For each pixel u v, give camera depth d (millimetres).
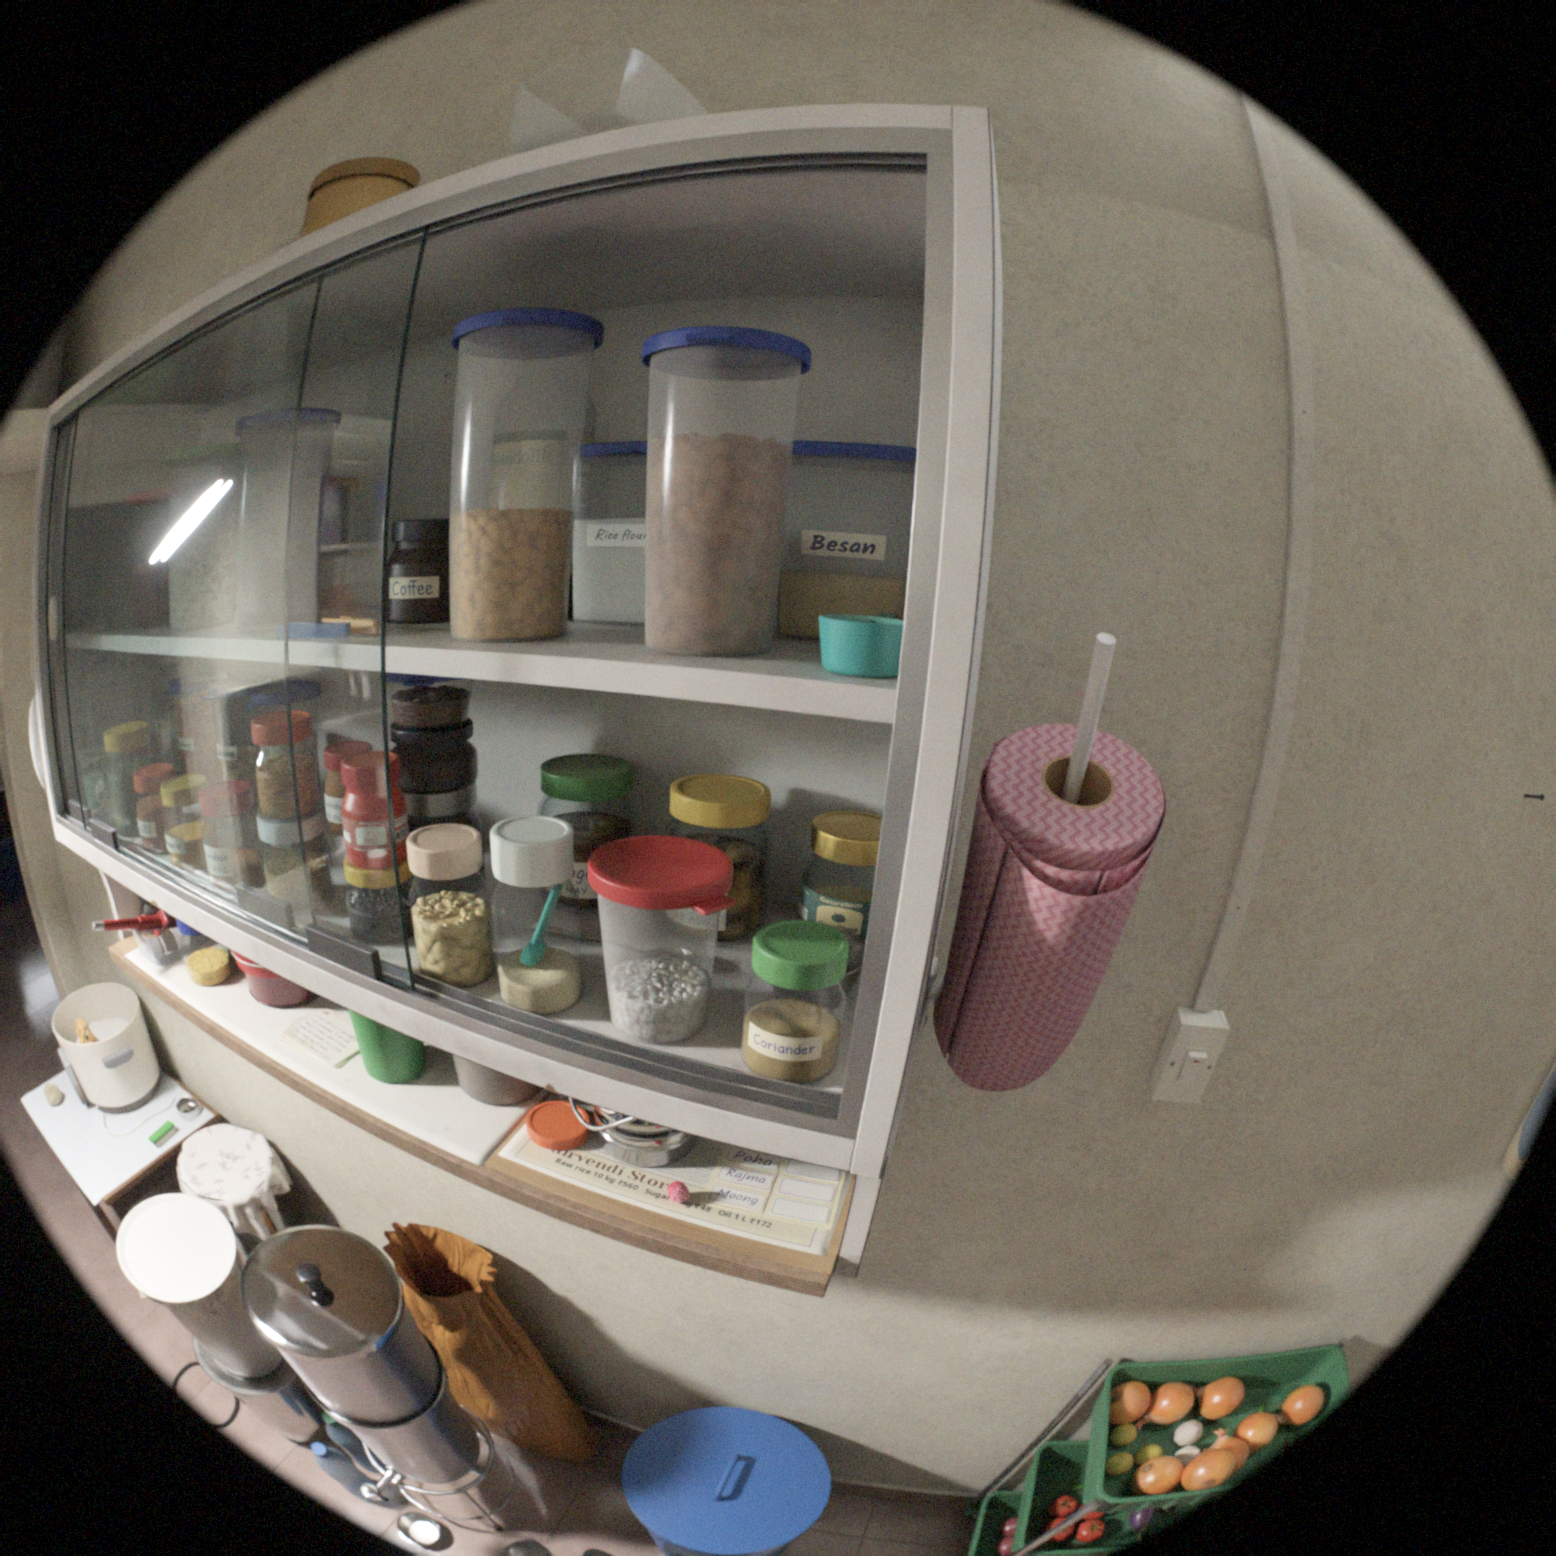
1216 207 436
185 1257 829
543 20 520
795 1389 995
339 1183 1204
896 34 453
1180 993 651
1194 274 471
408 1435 744
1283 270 429
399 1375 720
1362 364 438
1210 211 440
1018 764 406
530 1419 1066
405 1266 1009
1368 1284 653
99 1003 1284
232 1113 1299
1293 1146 649
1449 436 421
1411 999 569
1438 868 533
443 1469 808
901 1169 793
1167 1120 687
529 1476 1073
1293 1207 665
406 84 586
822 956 456
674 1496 808
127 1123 1135
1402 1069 586
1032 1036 455
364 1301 733
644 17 500
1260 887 603
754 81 512
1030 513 585
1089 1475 624
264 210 696
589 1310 1066
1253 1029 636
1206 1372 732
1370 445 462
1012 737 423
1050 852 369
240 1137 1209
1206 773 596
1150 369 516
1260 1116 654
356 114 616
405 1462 764
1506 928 509
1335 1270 665
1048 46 414
